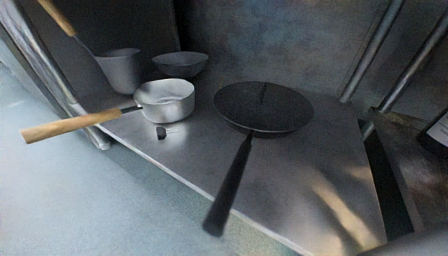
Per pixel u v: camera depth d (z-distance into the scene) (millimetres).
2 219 361
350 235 192
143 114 379
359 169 280
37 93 516
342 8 477
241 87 445
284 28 594
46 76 392
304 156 305
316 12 517
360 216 212
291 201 230
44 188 442
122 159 548
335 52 553
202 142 332
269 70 720
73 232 355
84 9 449
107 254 325
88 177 482
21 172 481
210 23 737
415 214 217
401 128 391
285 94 413
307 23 548
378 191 464
